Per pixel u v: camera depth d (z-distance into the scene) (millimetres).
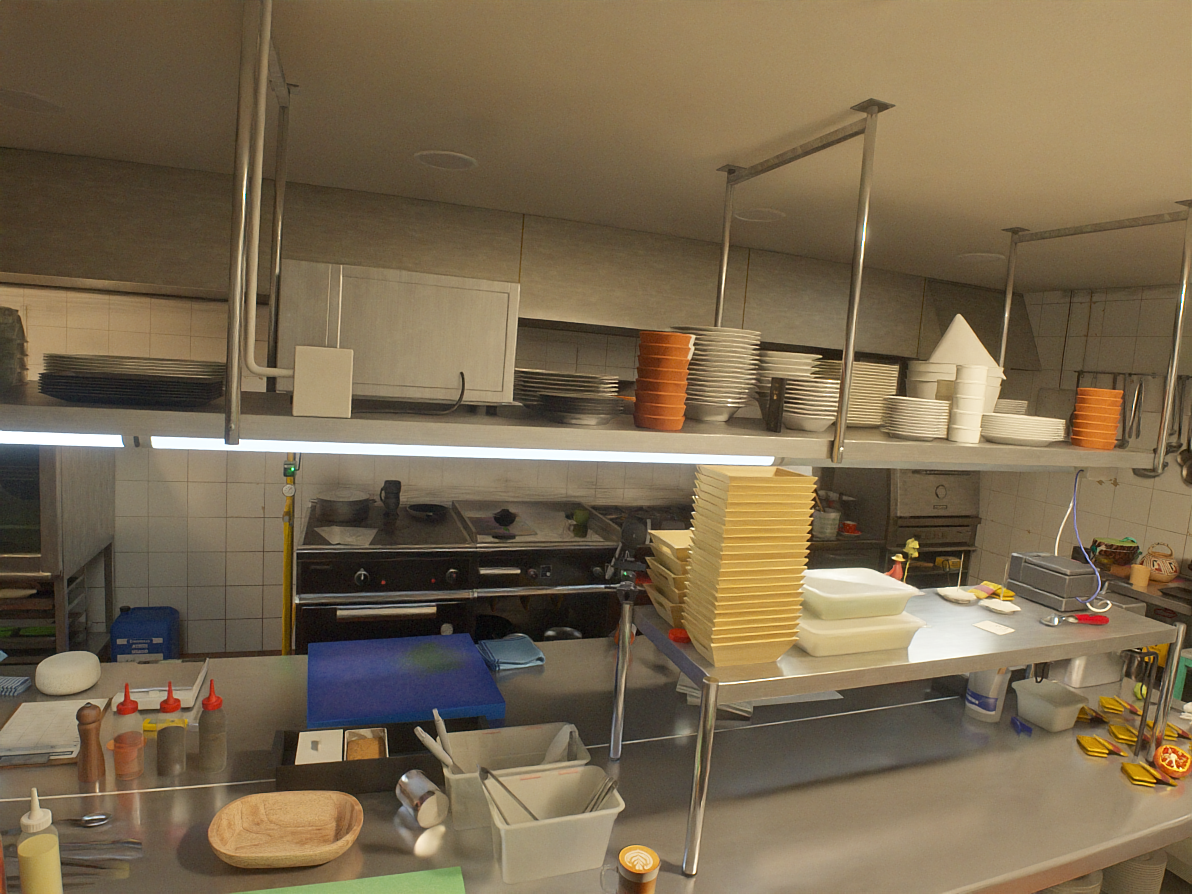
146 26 1352
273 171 2730
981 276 3874
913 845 1500
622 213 3075
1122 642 1761
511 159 2355
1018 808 1654
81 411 1100
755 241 3466
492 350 1537
